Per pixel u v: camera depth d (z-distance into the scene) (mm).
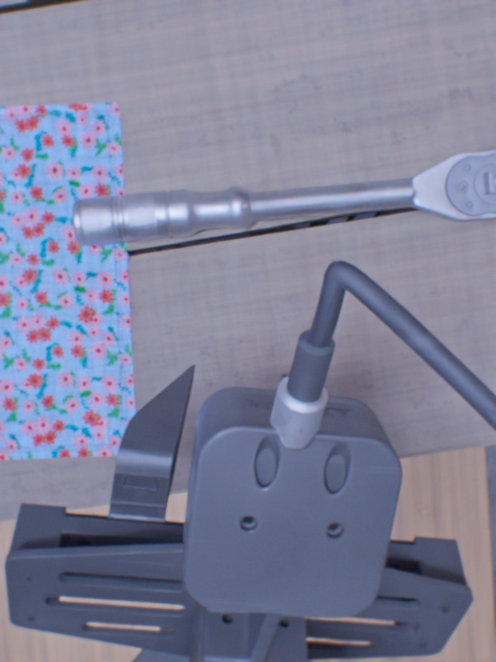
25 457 478
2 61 465
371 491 181
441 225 470
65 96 466
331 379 475
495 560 1359
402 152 467
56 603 262
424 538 277
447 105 465
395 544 274
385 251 471
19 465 479
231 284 472
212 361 475
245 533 182
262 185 468
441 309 473
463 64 464
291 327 474
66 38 464
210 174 468
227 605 187
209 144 467
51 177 468
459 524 664
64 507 265
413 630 273
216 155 467
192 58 464
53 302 472
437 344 145
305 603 188
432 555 273
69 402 476
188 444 478
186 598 258
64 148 467
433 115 466
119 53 464
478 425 477
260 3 462
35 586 253
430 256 471
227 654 213
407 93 465
